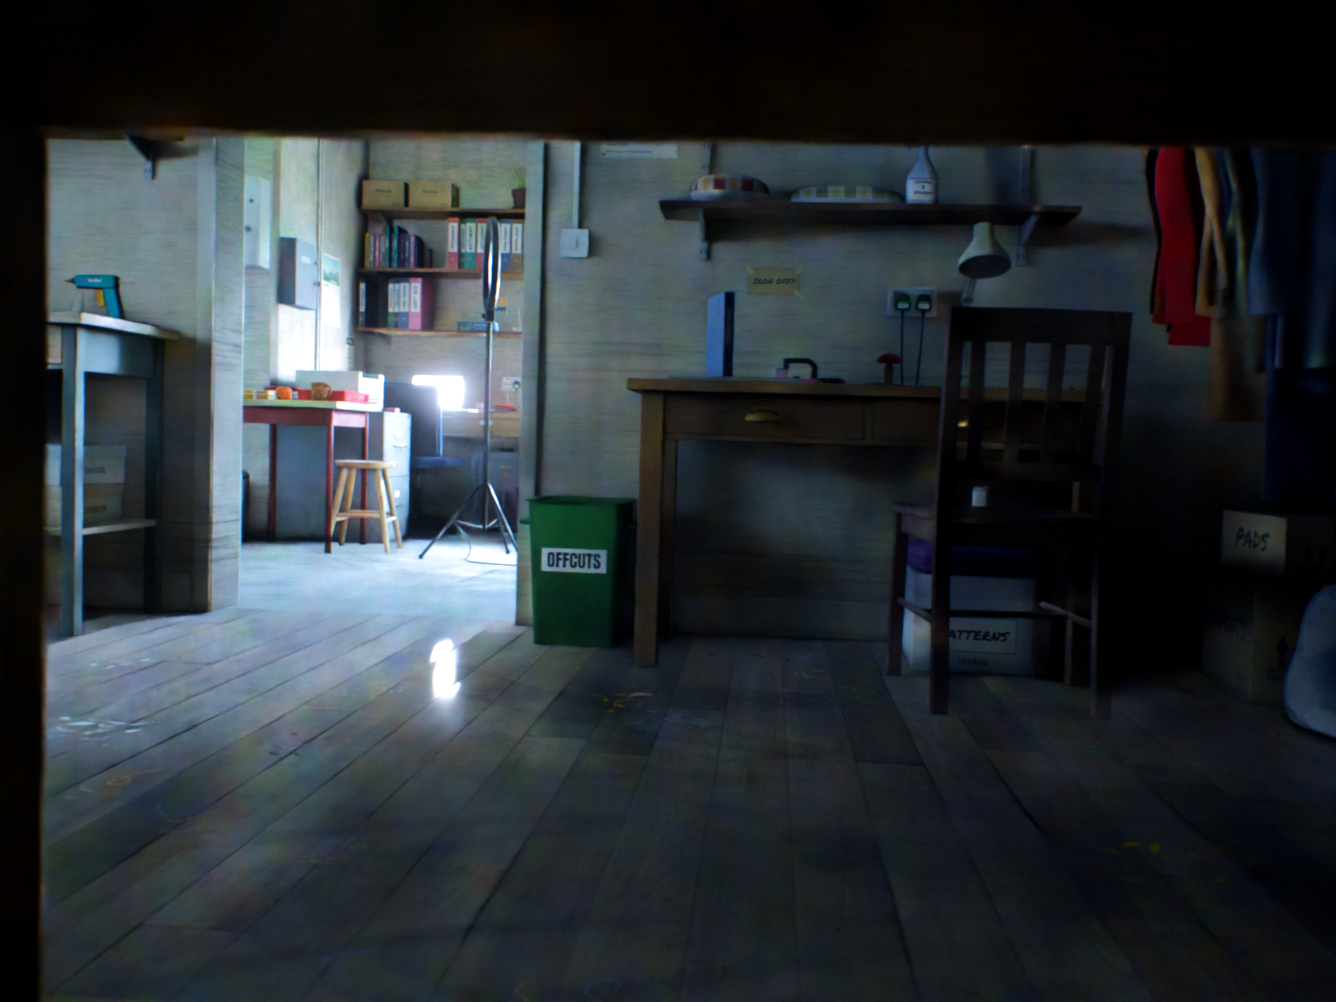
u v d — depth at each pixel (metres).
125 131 0.766
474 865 1.652
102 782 1.984
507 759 2.199
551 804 1.938
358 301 7.681
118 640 3.294
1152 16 0.704
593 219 3.691
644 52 0.729
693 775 2.133
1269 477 2.543
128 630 3.457
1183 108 0.704
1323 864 1.774
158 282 3.816
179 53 0.754
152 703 2.556
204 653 3.138
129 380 3.837
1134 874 1.701
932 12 0.714
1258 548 3.032
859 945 1.427
